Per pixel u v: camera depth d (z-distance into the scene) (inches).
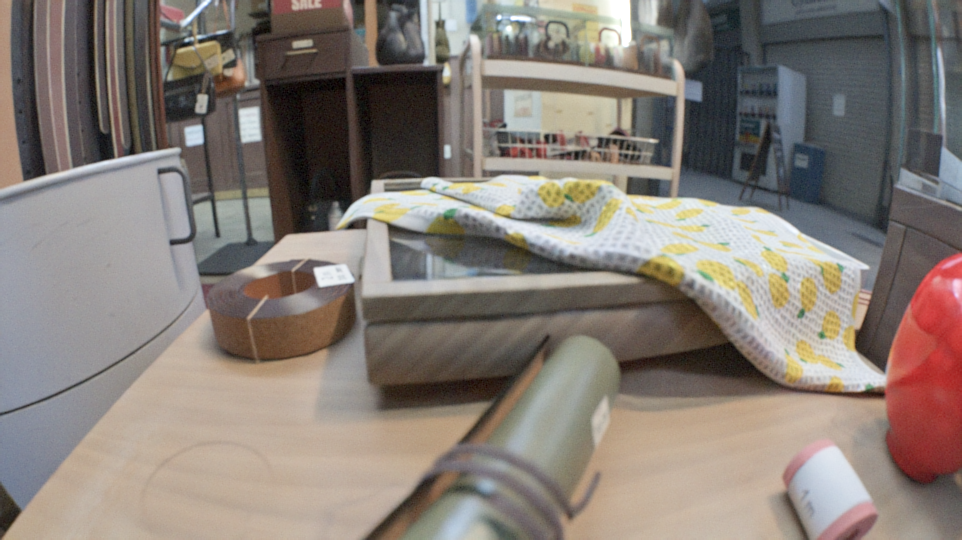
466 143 109.99
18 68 7.31
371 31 58.48
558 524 3.34
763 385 6.83
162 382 8.40
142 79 12.25
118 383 11.02
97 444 6.23
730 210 14.81
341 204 55.88
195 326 11.10
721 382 7.28
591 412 5.05
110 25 9.40
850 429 4.63
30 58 7.55
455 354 7.17
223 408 7.65
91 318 10.00
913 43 46.92
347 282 10.68
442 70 42.02
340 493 5.73
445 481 4.77
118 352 11.00
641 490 5.15
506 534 3.27
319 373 8.89
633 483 5.32
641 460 5.74
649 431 6.36
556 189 10.29
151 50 13.06
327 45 41.39
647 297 6.95
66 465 5.54
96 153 10.83
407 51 41.99
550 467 4.03
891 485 2.89
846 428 4.71
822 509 2.90
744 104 165.23
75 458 5.76
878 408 4.71
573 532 4.70
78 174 8.91
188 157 117.83
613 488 5.31
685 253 7.91
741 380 7.18
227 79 52.65
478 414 7.41
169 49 262.65
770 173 150.55
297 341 9.36
